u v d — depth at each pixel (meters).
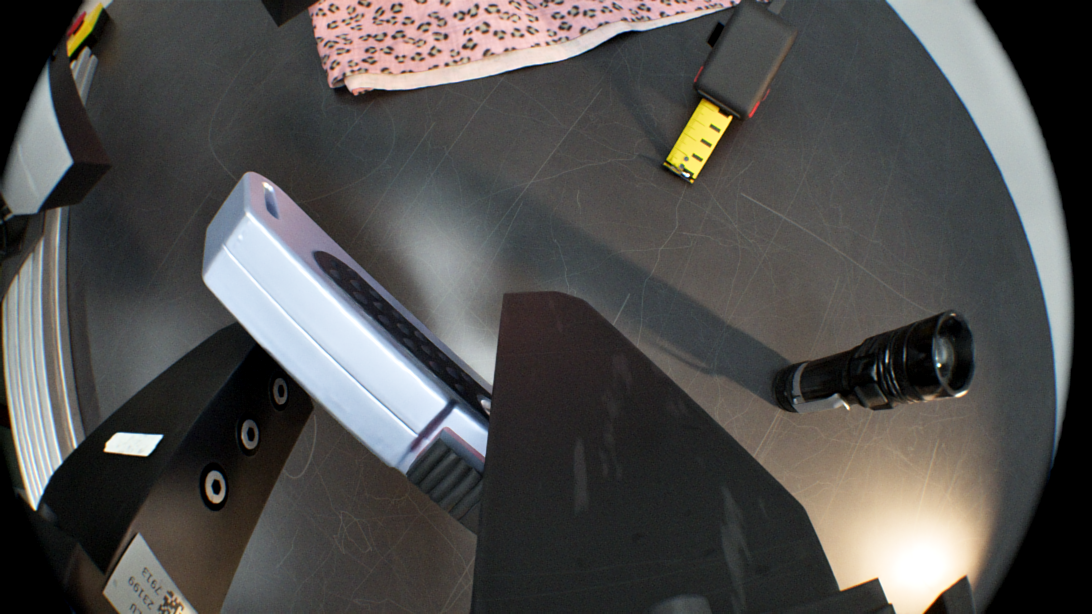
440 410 0.085
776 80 0.286
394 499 0.234
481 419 0.089
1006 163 0.263
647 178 0.269
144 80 0.301
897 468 0.231
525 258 0.259
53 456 0.194
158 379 0.078
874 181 0.270
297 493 0.234
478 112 0.279
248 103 0.286
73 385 0.241
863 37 0.301
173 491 0.056
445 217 0.264
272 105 0.285
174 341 0.251
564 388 0.068
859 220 0.264
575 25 0.287
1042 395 0.232
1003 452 0.226
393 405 0.085
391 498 0.234
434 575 0.225
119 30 0.329
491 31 0.280
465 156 0.272
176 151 0.281
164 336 0.252
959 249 0.260
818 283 0.255
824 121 0.279
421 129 0.277
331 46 0.278
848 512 0.227
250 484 0.078
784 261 0.258
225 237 0.082
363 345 0.083
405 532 0.230
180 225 0.268
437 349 0.104
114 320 0.255
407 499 0.234
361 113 0.280
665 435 0.058
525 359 0.075
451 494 0.079
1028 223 0.255
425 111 0.279
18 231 0.218
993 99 0.240
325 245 0.103
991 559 0.204
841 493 0.230
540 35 0.286
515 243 0.261
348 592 0.222
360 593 0.223
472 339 0.251
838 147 0.275
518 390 0.068
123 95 0.300
